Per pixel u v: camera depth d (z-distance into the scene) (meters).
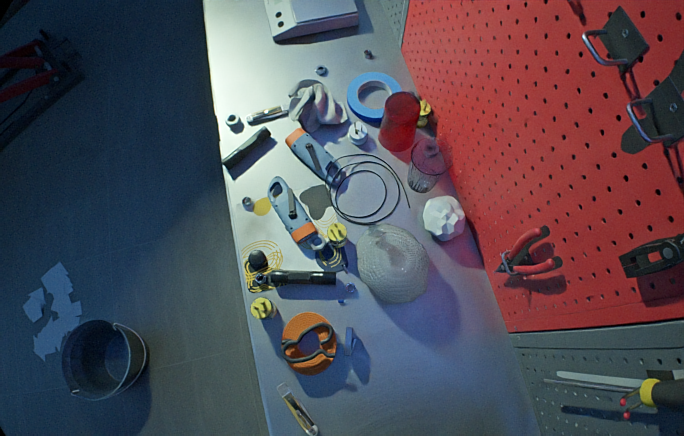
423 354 0.623
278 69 0.816
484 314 0.646
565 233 0.415
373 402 0.597
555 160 0.401
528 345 0.566
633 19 0.250
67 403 1.423
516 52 0.418
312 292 0.655
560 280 0.445
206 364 1.504
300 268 0.667
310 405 0.593
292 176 0.729
